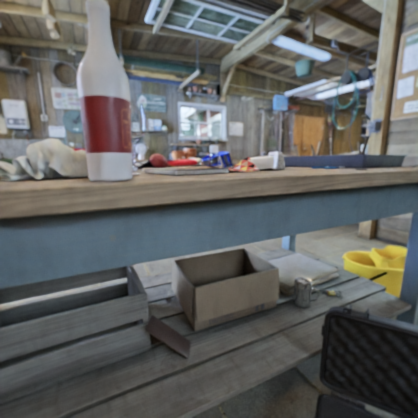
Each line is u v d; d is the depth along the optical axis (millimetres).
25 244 384
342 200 702
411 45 2127
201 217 512
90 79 369
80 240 418
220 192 440
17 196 311
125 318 719
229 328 871
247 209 560
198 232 515
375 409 817
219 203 525
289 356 740
